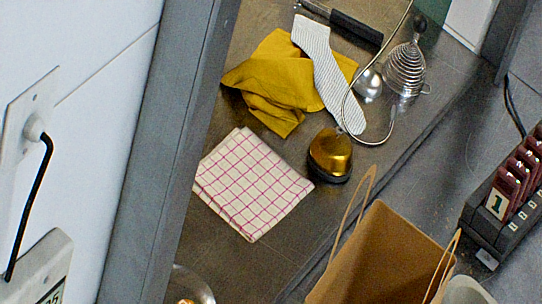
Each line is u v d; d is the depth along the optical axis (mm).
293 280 2584
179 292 2483
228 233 2603
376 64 3009
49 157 1520
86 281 1857
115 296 1888
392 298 2481
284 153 2769
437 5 3144
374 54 3027
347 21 3038
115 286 1882
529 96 3151
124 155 1782
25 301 1640
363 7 3112
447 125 3014
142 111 1754
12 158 1522
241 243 2597
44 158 1522
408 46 2960
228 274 2544
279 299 2560
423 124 2936
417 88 2976
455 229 2832
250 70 2838
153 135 1758
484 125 3048
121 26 1615
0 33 1398
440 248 2396
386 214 2423
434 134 2985
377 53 3031
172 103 1724
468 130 3024
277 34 2955
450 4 3126
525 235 2879
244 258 2577
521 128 3070
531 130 2995
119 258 1861
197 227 2590
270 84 2834
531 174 2825
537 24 3320
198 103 1713
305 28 3007
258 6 3013
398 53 3051
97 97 1644
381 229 2439
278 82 2854
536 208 2853
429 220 2826
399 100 2960
